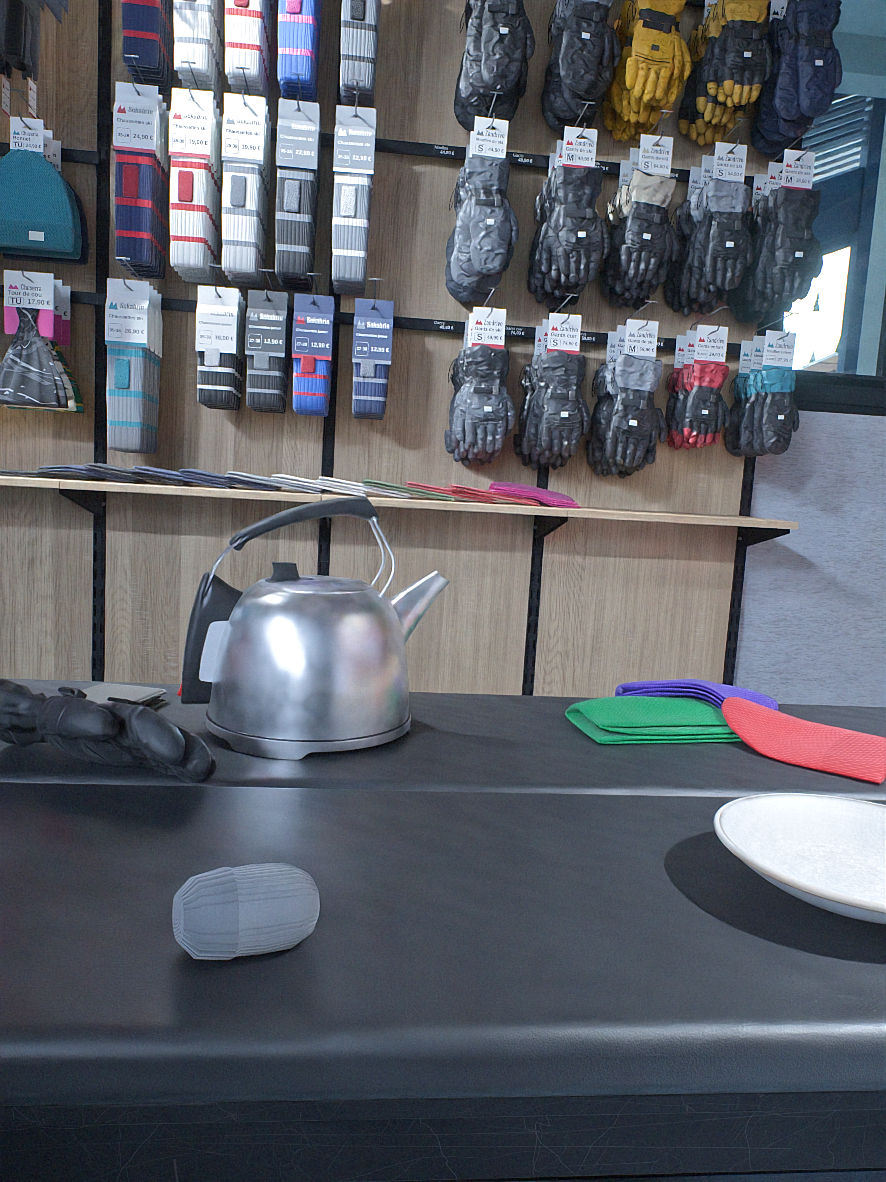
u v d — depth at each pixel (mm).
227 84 2335
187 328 2402
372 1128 562
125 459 2429
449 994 548
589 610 2620
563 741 1099
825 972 600
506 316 2486
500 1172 576
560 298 2412
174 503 2458
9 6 2025
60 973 546
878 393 2670
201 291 2185
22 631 2460
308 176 2164
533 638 2609
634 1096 535
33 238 2113
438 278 2454
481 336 2254
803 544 2710
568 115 2301
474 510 2211
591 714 1144
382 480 2509
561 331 2273
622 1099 534
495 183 2181
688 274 2347
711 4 2375
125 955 570
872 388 2673
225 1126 552
